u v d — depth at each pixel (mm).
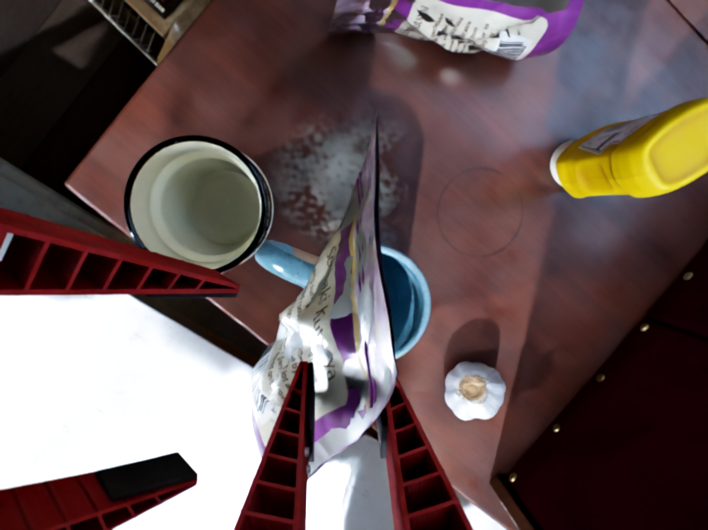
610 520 341
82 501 161
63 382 558
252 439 585
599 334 459
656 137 290
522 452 467
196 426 577
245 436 584
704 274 426
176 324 561
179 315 589
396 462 142
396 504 140
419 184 427
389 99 416
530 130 429
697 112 290
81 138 914
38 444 565
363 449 598
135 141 403
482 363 432
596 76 428
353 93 413
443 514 131
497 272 443
